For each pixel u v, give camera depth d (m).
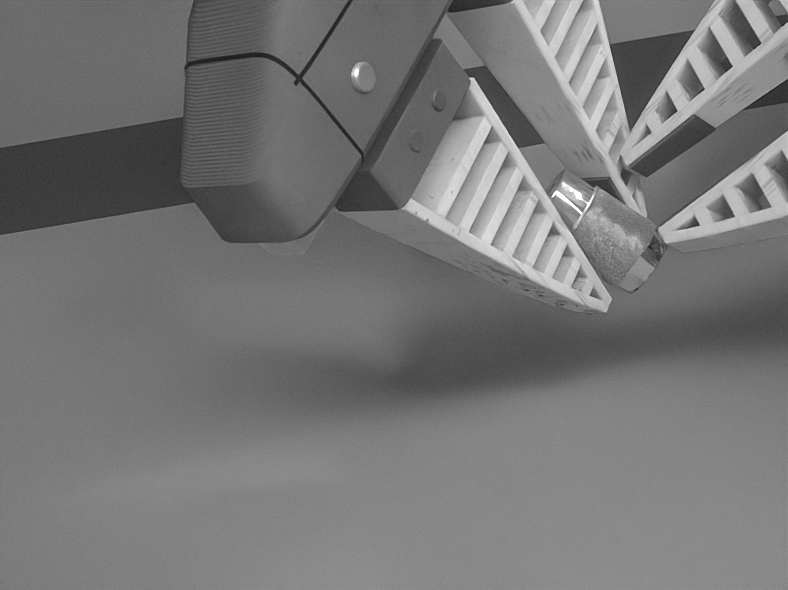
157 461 0.374
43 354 0.399
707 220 0.291
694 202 0.294
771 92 0.424
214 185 0.227
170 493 0.368
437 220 0.258
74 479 0.374
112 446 0.378
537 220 0.291
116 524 0.364
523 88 0.299
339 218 0.415
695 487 0.351
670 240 0.297
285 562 0.352
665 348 0.376
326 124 0.226
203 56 0.231
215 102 0.228
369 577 0.347
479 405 0.372
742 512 0.345
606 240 0.307
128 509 0.366
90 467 0.375
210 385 0.386
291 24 0.221
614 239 0.307
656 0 0.453
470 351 0.382
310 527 0.357
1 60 0.473
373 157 0.245
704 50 0.305
